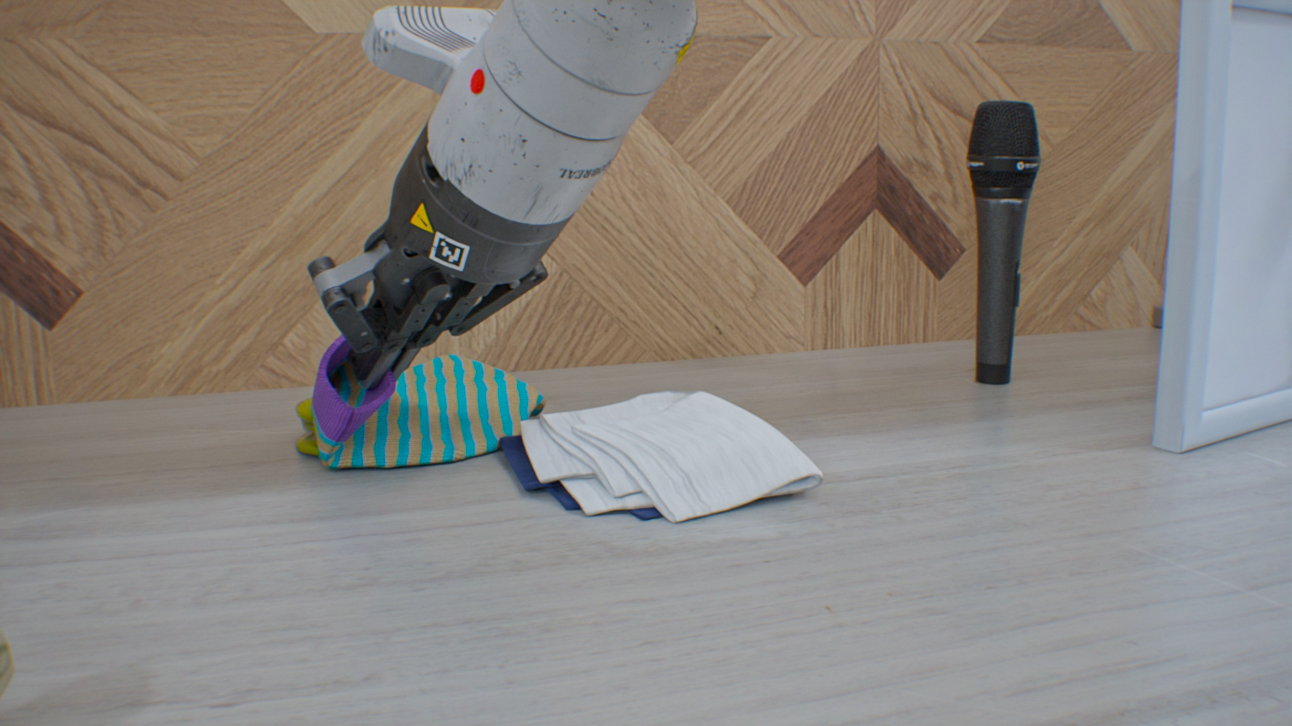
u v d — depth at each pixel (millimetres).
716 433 575
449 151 477
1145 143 949
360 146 761
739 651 400
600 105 447
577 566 476
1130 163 948
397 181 517
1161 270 979
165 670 381
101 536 502
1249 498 547
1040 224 932
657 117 819
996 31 887
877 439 655
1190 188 598
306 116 747
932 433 666
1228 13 579
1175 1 933
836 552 489
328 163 757
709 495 539
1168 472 590
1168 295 616
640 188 825
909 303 908
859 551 490
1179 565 468
